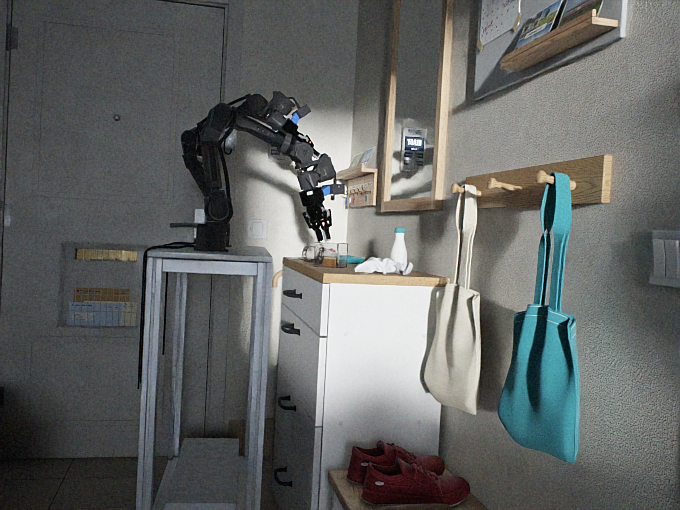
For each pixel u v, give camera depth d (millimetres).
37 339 2890
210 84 3008
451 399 1616
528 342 1278
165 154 2977
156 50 2952
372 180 2688
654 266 1035
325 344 1786
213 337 3040
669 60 1043
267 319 1845
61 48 2868
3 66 2809
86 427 2950
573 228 1284
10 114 2835
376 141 2717
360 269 1871
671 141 1030
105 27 2900
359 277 1785
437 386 1695
